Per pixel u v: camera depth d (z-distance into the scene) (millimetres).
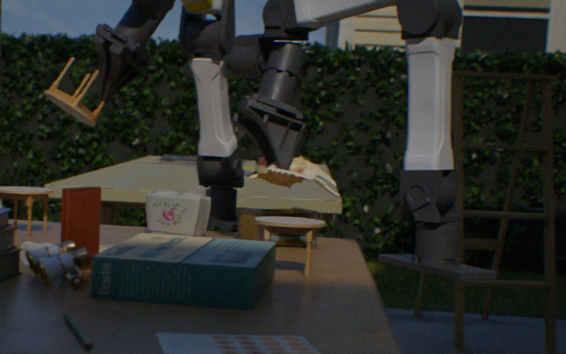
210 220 2215
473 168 7295
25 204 7673
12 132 7604
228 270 1289
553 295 4842
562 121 7217
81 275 1387
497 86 7237
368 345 1126
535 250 7338
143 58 1851
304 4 1787
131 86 7512
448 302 5906
